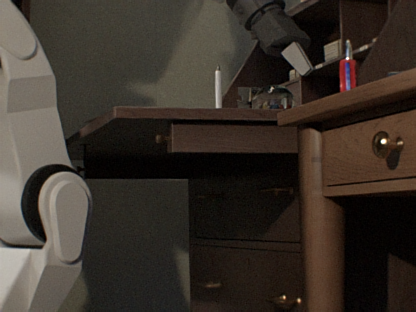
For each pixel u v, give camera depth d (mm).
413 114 1056
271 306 1776
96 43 2671
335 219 1320
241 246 1957
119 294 2634
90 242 2622
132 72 2695
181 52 2741
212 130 1438
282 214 1725
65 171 1565
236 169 1994
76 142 1780
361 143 1190
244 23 1666
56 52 2635
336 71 2175
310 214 1318
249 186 1910
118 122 1432
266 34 1611
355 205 1473
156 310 2661
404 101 1082
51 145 1563
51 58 2630
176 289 2682
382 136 1071
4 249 1566
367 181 1181
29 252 1516
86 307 2604
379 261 1478
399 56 1516
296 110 1307
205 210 2223
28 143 1526
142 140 1764
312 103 1251
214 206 2151
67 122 2630
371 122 1163
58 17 2644
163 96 2716
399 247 1490
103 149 1968
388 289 1479
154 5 2729
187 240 2703
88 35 2666
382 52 1508
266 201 1810
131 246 2655
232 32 2791
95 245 2626
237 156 1988
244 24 1668
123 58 2690
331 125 1288
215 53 2771
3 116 1503
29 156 1526
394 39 1516
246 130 1454
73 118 2635
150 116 1389
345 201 1326
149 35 2718
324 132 1312
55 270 1509
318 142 1321
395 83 1019
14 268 1508
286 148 1470
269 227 1792
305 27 2245
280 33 1605
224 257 2073
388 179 1131
